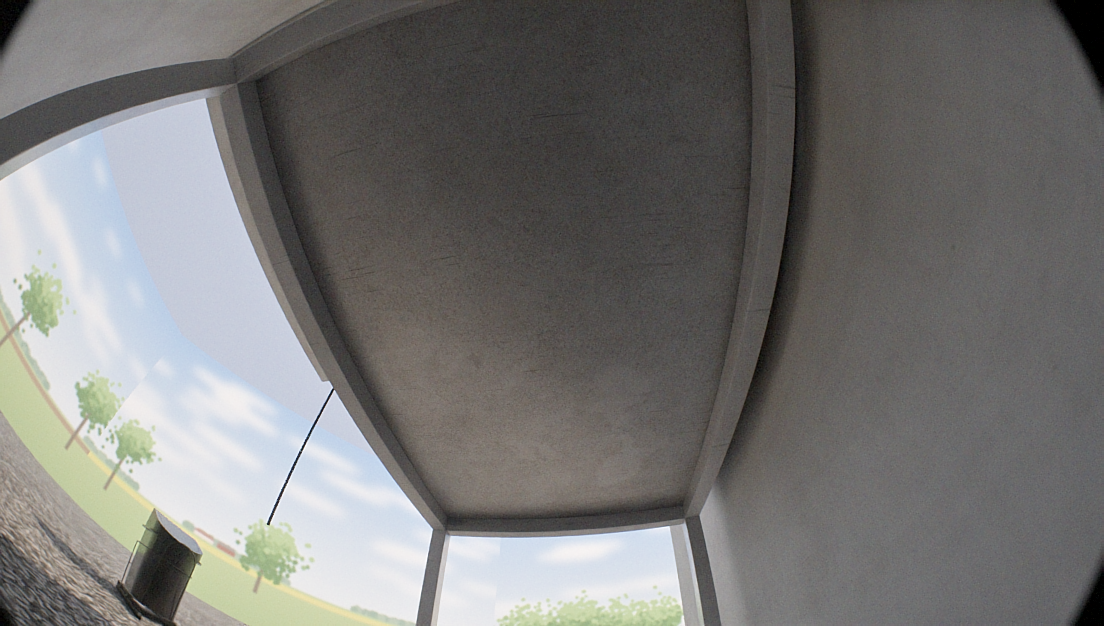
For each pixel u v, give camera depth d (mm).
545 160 496
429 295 628
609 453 875
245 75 345
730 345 664
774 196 459
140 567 526
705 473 858
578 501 1018
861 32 229
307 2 1372
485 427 825
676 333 664
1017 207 112
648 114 450
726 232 547
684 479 956
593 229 556
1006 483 124
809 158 443
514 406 781
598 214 542
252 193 460
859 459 387
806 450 545
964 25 86
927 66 160
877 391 357
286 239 524
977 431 177
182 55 1072
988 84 96
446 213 544
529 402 773
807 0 289
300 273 564
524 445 860
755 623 648
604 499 1012
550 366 714
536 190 523
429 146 482
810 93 383
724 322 648
